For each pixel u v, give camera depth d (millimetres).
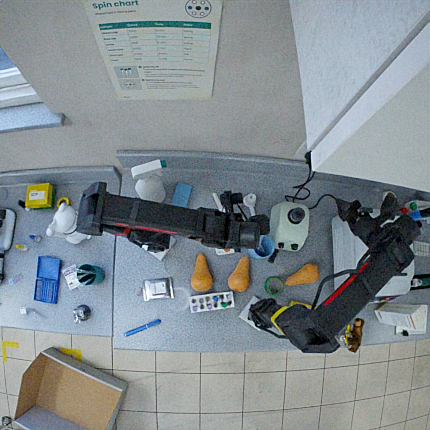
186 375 1740
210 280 841
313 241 942
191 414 1725
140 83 487
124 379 1693
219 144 774
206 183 914
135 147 782
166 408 1710
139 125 658
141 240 548
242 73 467
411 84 94
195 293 888
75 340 1672
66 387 1637
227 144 773
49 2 256
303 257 935
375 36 104
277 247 895
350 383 1859
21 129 557
